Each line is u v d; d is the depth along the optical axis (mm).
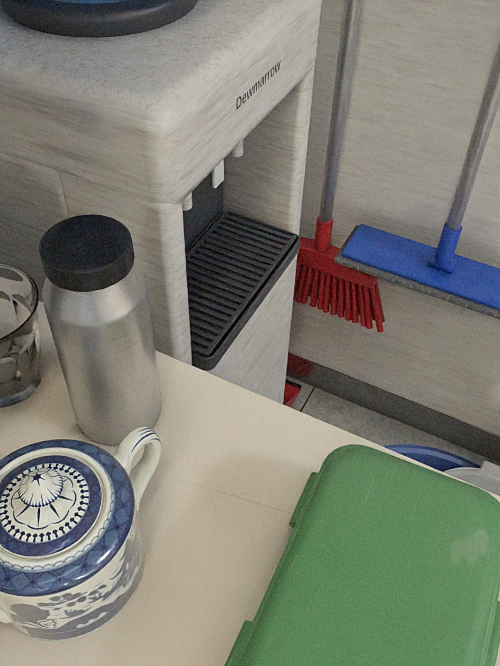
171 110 511
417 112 1020
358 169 1134
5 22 593
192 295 799
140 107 509
